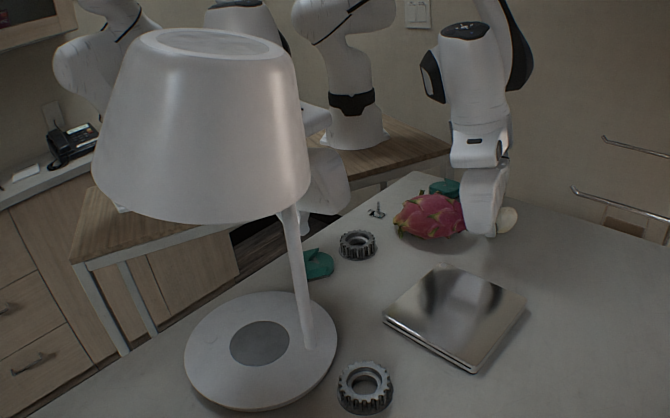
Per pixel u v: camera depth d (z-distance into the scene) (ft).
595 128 3.899
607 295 1.599
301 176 1.097
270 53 0.958
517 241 2.035
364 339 1.597
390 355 1.511
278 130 0.969
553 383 1.282
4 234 3.727
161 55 0.826
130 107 0.863
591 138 3.978
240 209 0.948
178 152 0.863
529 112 4.387
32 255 4.021
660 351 1.284
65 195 4.150
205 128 0.860
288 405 1.359
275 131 0.961
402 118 5.760
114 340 2.732
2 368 3.979
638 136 3.584
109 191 0.921
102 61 2.282
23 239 3.903
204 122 0.856
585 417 1.139
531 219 2.195
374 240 2.078
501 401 1.262
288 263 2.094
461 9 4.389
